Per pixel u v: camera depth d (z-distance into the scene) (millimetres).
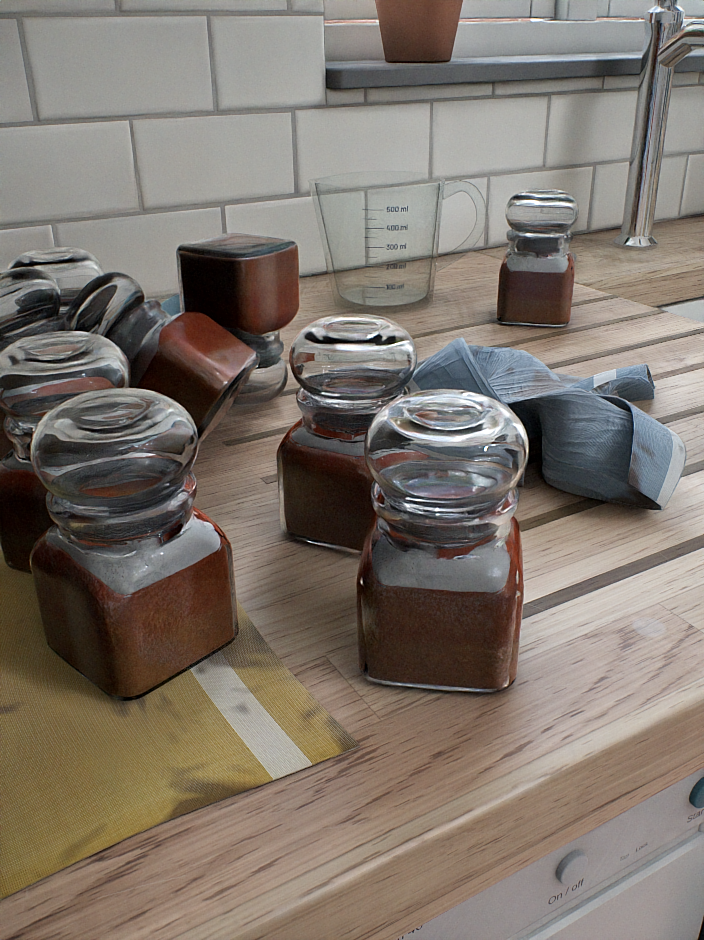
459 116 888
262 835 266
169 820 272
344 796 280
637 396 510
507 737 302
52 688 326
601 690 323
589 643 347
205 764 291
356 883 255
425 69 823
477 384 439
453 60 931
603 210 1034
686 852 508
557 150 967
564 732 304
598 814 311
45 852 260
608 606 369
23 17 667
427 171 894
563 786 292
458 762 292
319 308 771
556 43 1097
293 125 806
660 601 372
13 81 679
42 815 273
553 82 930
